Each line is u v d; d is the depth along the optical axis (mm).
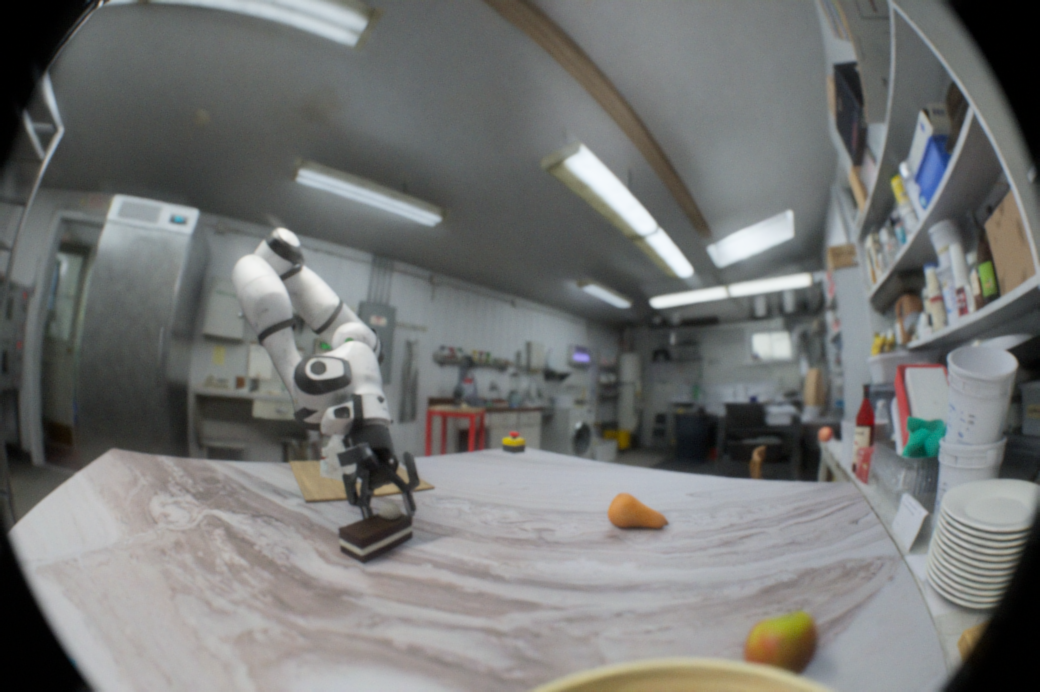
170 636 88
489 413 3158
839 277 1949
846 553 259
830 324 2543
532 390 4479
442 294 3532
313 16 679
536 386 4544
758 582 284
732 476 2451
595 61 1410
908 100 312
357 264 2836
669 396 5697
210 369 1824
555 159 1746
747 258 3897
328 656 175
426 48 1233
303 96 1277
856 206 2020
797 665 104
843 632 126
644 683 138
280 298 551
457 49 1275
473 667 203
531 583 363
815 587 223
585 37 1258
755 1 815
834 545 295
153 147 975
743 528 459
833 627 142
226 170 1507
